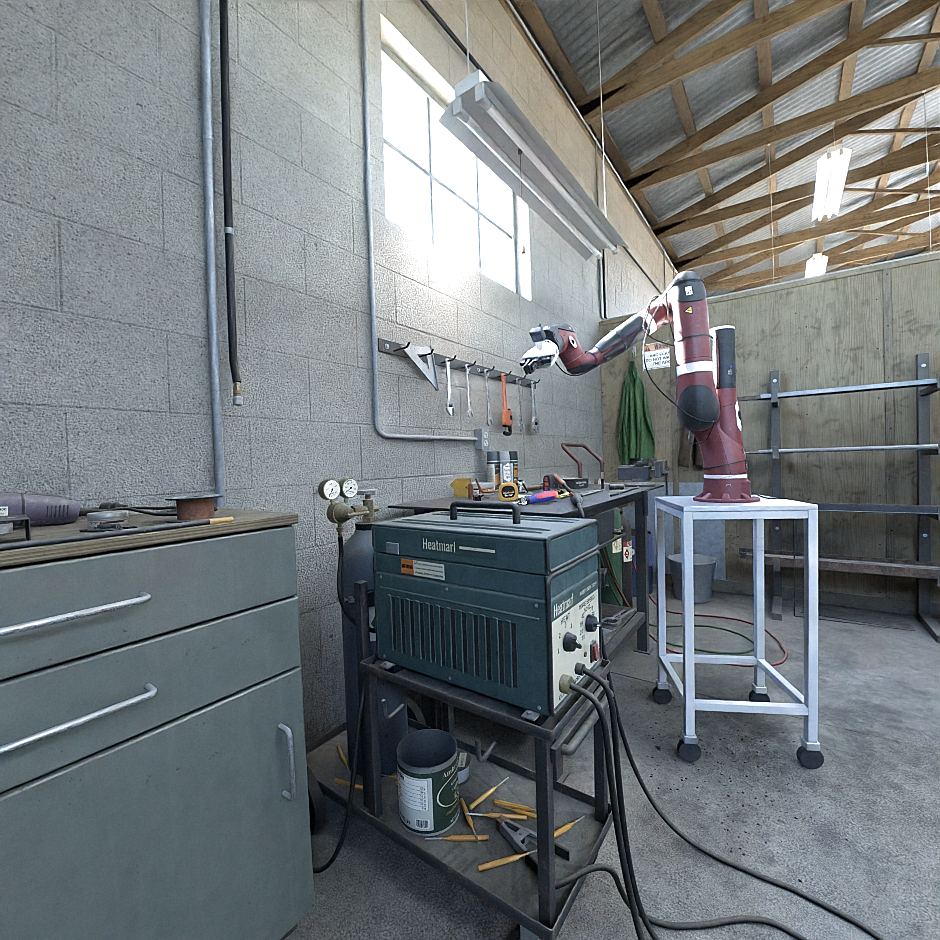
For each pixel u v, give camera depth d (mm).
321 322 1455
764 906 951
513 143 1464
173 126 1096
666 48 3097
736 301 3057
